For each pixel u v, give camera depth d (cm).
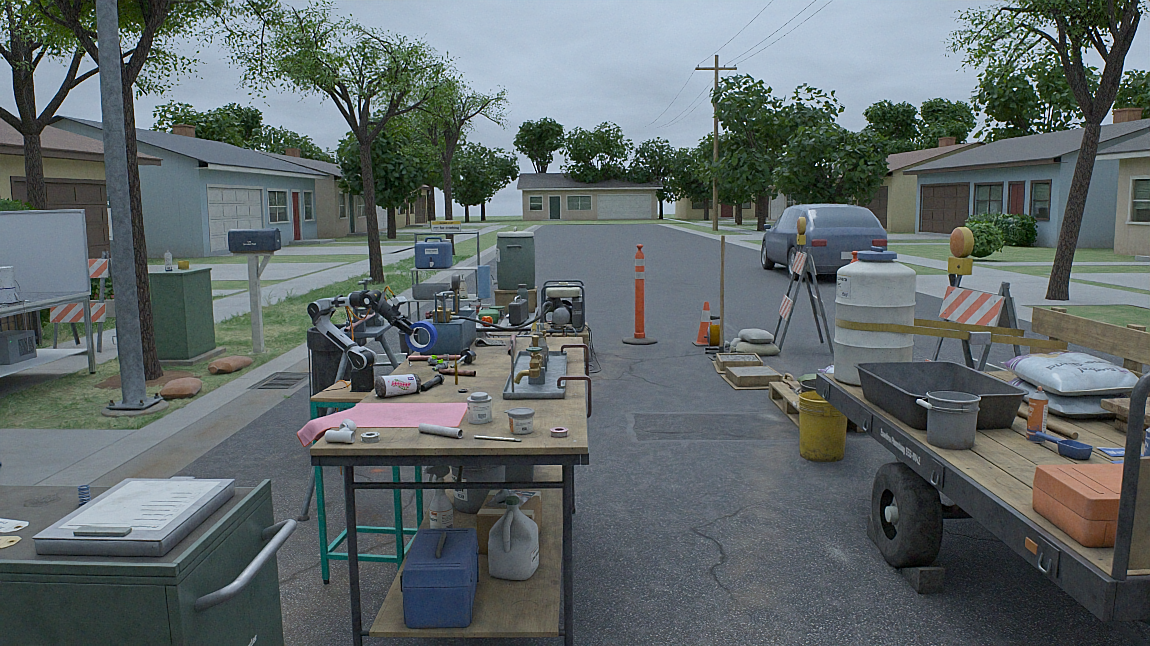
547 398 273.6
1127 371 329.1
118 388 676.2
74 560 139.0
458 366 330.4
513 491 310.9
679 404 613.5
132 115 677.7
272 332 977.8
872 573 328.4
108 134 571.5
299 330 984.3
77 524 146.4
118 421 574.0
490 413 245.7
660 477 450.4
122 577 134.1
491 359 344.7
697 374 719.8
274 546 158.7
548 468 384.6
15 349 671.8
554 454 221.3
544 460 221.6
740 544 359.9
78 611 135.0
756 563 340.3
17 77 1084.4
